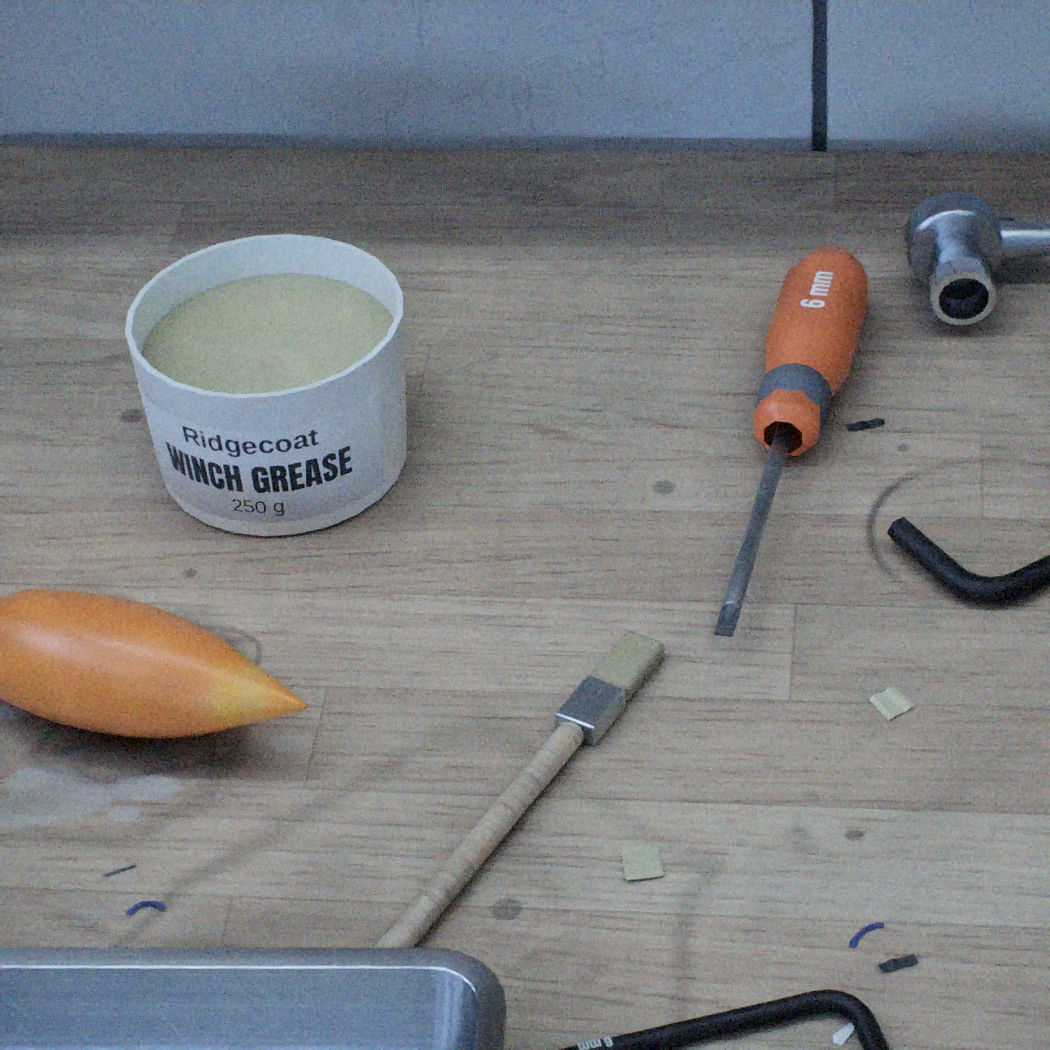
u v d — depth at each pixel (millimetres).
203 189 1154
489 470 1009
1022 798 876
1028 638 929
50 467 1025
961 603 943
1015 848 861
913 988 823
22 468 1026
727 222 1115
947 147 1157
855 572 958
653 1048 807
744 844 868
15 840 888
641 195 1132
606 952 840
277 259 1019
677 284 1086
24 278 1115
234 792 898
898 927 840
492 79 1159
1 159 1179
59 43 1170
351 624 953
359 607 959
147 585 974
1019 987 820
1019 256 1062
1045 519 972
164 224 1137
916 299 1070
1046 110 1141
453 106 1169
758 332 1060
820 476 996
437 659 938
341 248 1008
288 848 878
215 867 874
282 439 958
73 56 1174
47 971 802
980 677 917
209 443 963
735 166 1144
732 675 924
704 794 885
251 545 987
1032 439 1005
